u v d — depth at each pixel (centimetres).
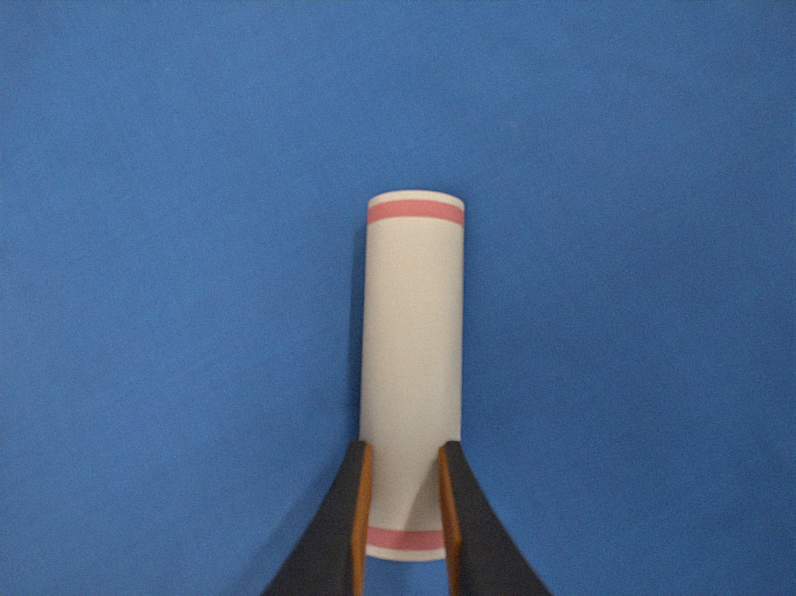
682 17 16.1
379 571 14.6
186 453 15.2
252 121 16.3
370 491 12.6
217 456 15.1
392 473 12.6
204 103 16.5
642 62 16.0
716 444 14.6
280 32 16.7
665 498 14.5
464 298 15.4
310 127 16.2
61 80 16.8
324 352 15.4
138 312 15.8
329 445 15.0
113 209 16.2
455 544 9.2
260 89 16.4
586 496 14.6
